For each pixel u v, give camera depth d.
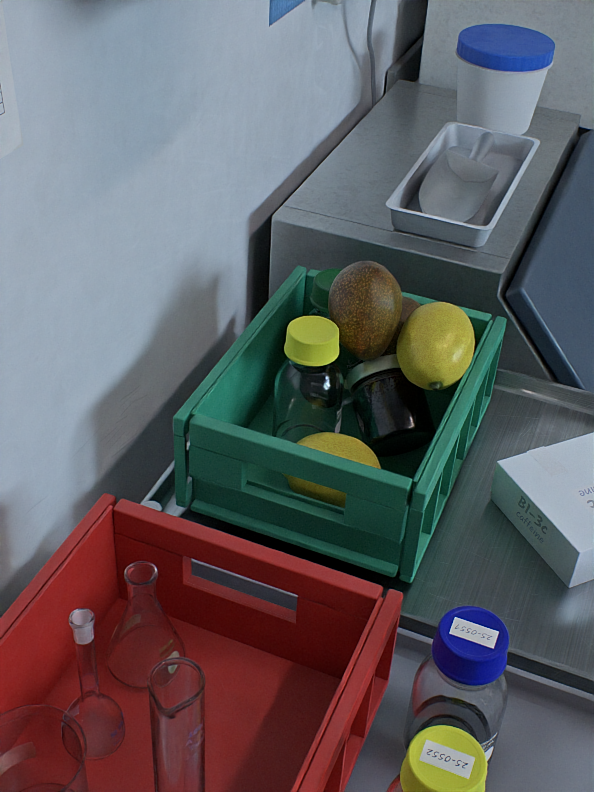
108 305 0.969
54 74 0.786
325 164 1.342
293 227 1.218
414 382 1.009
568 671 0.854
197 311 1.175
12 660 0.750
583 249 1.329
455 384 1.148
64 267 0.876
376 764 0.802
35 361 0.873
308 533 0.971
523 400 1.178
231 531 0.993
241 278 1.278
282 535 0.971
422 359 0.987
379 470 0.892
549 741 0.826
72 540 0.810
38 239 0.827
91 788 0.762
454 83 1.608
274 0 0.711
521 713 0.845
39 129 0.787
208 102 1.053
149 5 0.890
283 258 1.248
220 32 1.035
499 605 0.935
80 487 1.018
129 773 0.773
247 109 1.152
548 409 1.167
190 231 1.097
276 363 1.133
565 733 0.832
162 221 1.028
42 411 0.907
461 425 0.969
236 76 1.100
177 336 1.141
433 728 0.665
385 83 1.644
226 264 1.219
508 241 1.203
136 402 1.087
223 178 1.141
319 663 0.848
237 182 1.182
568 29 1.498
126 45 0.872
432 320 0.995
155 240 1.025
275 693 0.835
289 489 1.025
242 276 1.279
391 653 0.823
